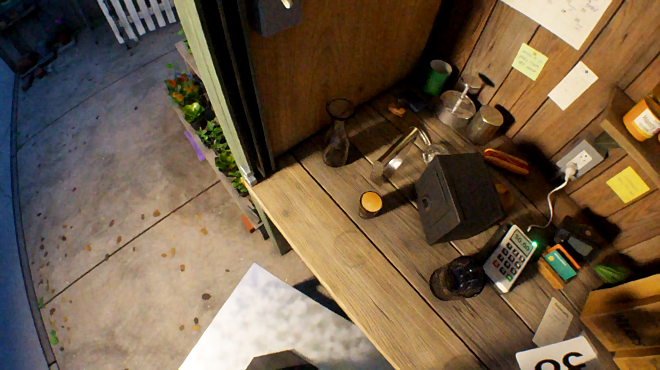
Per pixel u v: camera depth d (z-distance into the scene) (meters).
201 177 1.633
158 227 1.466
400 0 0.544
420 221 0.631
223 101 0.420
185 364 0.572
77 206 1.493
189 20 0.313
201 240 1.446
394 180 0.681
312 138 0.734
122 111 1.886
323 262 0.579
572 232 0.542
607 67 0.432
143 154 1.700
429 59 0.853
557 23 0.476
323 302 1.322
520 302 0.537
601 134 0.508
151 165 1.661
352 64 0.616
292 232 0.608
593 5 0.388
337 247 0.596
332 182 0.673
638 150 0.340
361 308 0.535
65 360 1.050
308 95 0.597
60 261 1.313
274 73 0.481
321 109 0.673
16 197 1.490
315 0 0.412
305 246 0.594
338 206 0.645
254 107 0.493
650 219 0.475
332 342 0.619
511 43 0.602
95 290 1.260
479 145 0.748
